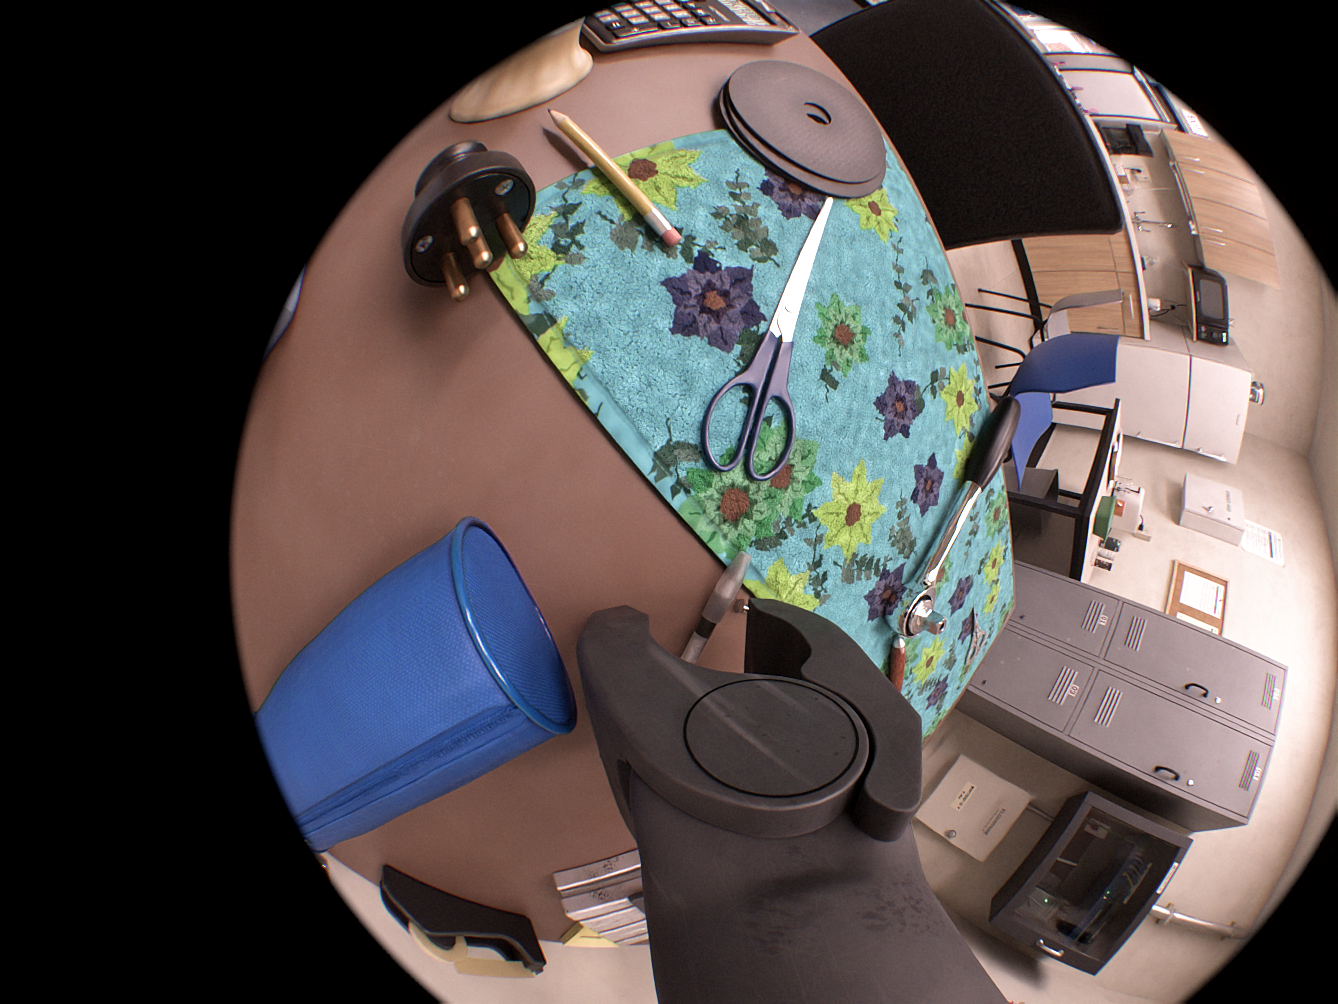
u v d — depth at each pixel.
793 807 0.051
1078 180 0.148
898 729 0.074
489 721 0.060
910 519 0.270
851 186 0.141
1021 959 0.543
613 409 0.123
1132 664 0.881
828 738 0.069
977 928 0.771
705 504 0.163
